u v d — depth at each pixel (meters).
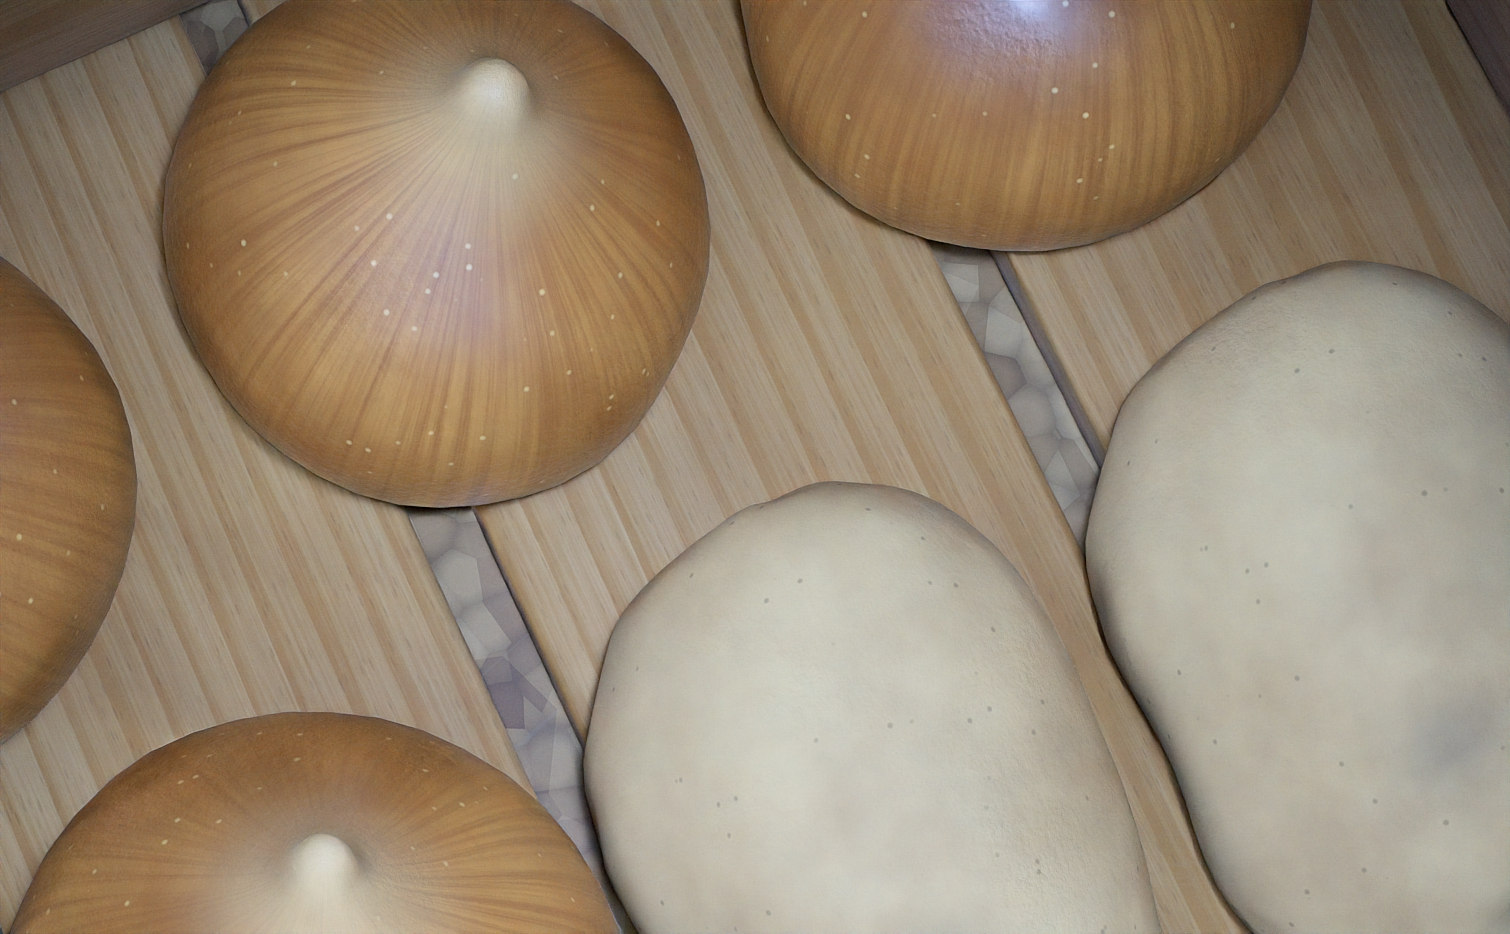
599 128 0.487
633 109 0.493
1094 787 0.474
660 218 0.494
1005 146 0.490
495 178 0.476
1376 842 0.473
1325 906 0.479
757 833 0.466
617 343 0.491
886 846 0.462
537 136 0.477
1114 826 0.475
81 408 0.488
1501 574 0.468
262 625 0.521
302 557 0.523
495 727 0.516
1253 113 0.500
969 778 0.464
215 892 0.451
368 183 0.479
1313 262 0.528
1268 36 0.494
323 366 0.486
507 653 0.531
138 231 0.535
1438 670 0.467
